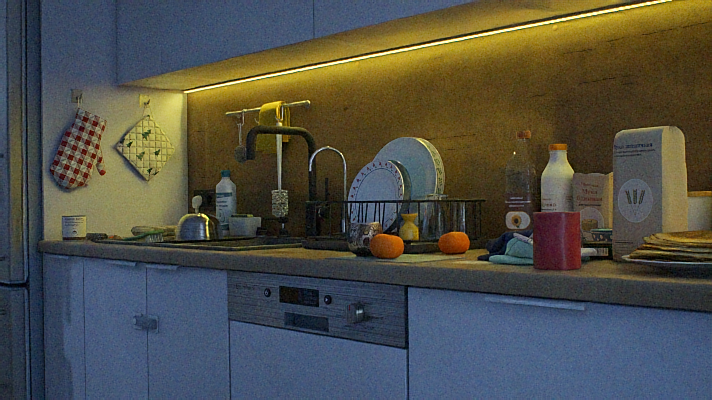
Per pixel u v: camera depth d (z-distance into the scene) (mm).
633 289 1236
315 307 1797
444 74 2280
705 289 1156
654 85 1836
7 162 2793
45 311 2846
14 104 2804
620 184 1562
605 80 1924
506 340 1433
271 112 2751
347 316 1692
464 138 2231
